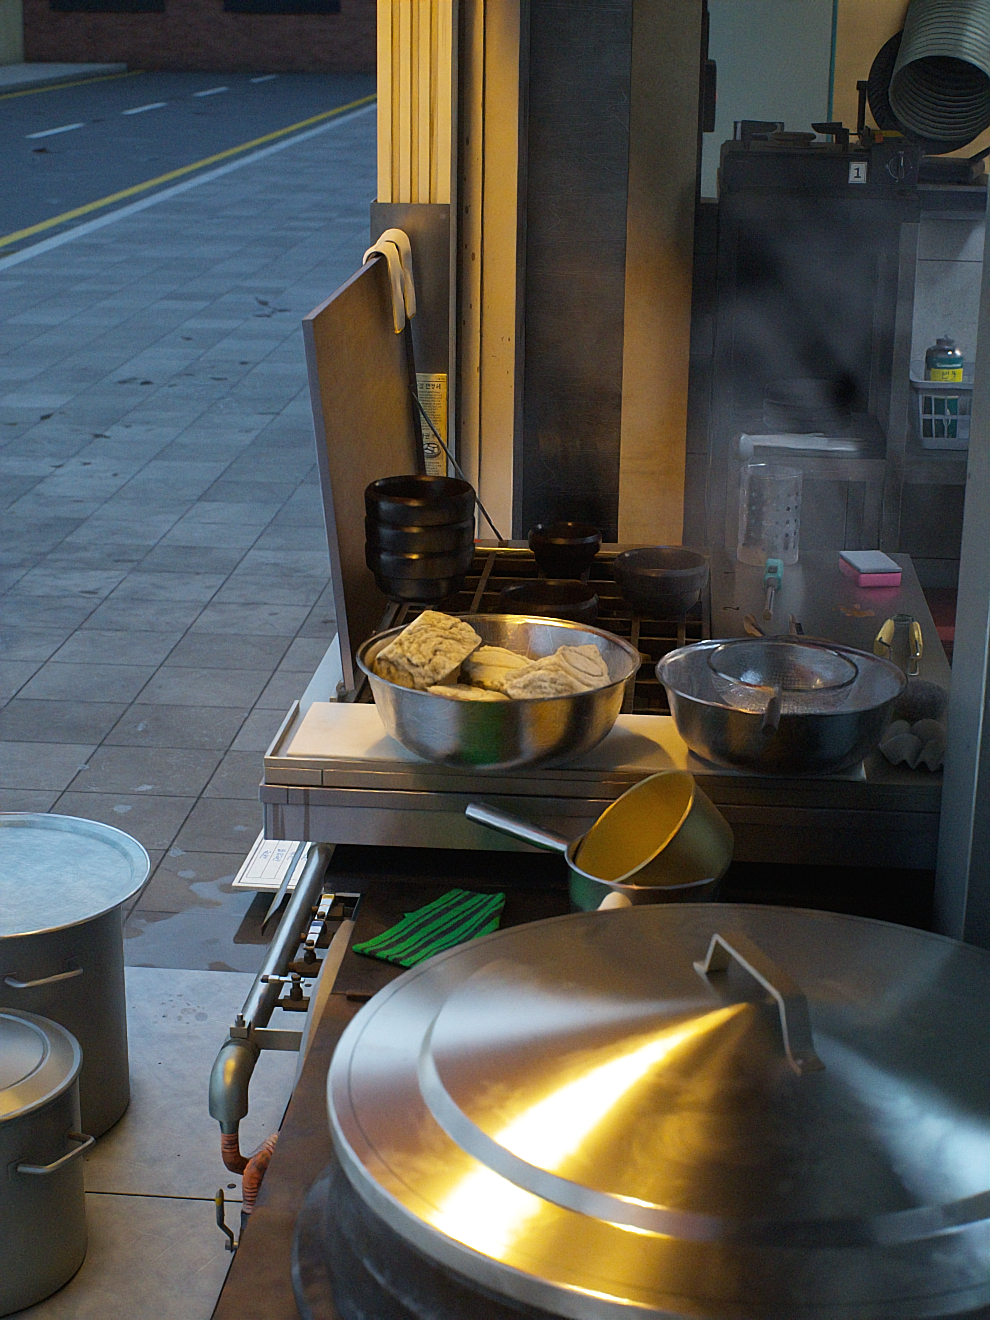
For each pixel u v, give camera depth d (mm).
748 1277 1563
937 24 3630
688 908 2189
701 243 4281
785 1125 1693
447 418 3682
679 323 3967
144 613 6086
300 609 6144
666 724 2780
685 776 2467
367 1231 1731
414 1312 1673
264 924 2702
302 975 3157
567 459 4059
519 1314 1597
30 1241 2894
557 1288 1563
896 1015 1858
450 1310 1642
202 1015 3755
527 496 4086
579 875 2425
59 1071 2926
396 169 3576
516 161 3675
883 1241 1599
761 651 2747
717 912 2176
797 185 3825
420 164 3566
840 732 2526
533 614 3079
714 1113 1707
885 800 2602
